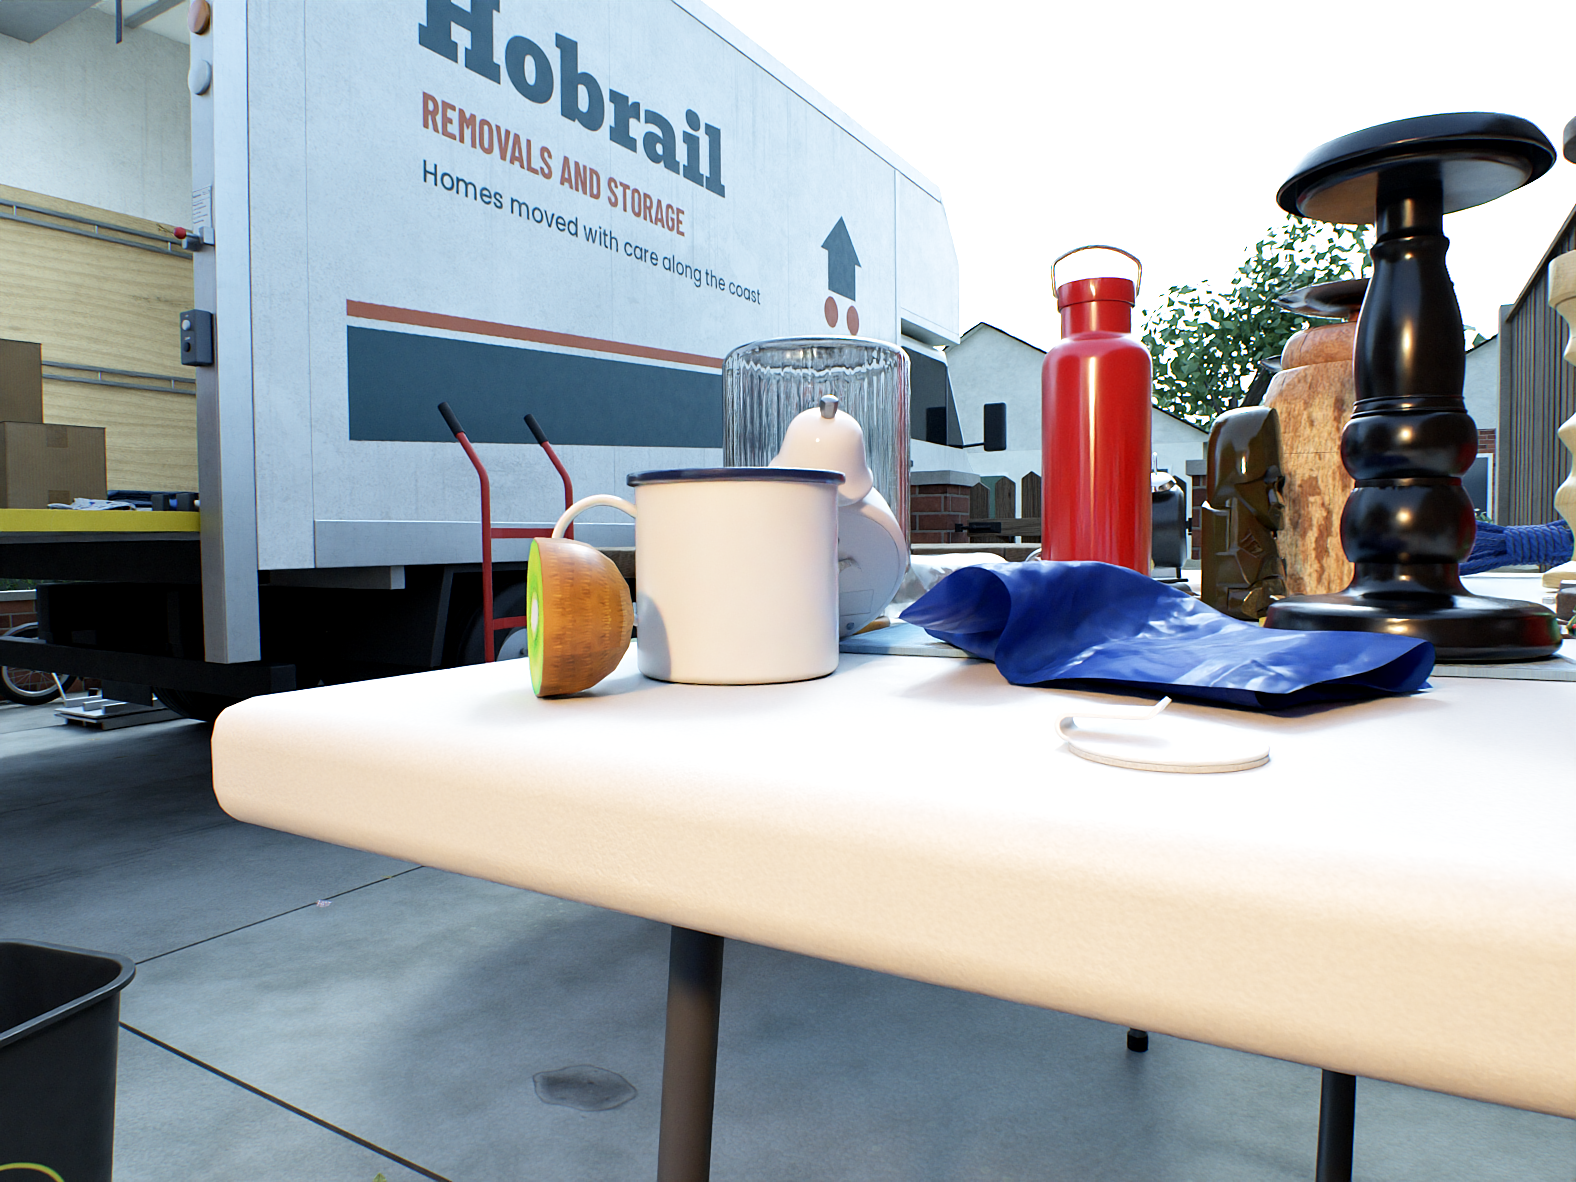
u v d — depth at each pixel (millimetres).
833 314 5185
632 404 3799
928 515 4210
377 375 2820
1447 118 371
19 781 3324
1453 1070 164
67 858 2501
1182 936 184
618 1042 1581
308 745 317
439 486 3020
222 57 2408
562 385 3469
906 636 515
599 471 3646
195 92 2412
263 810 331
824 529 386
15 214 3764
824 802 225
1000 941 202
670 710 320
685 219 4067
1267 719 293
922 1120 1358
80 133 3979
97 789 3219
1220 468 595
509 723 299
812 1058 1528
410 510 2930
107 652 3179
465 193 3078
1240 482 587
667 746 264
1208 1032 185
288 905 2183
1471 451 402
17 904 2172
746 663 370
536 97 3328
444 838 285
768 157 4610
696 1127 443
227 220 2435
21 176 3801
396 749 296
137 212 4185
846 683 377
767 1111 1384
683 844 242
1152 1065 1490
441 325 3012
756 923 233
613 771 256
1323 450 710
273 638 4491
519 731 287
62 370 3950
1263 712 305
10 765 3569
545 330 3392
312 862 2482
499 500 3231
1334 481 705
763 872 230
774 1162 1267
